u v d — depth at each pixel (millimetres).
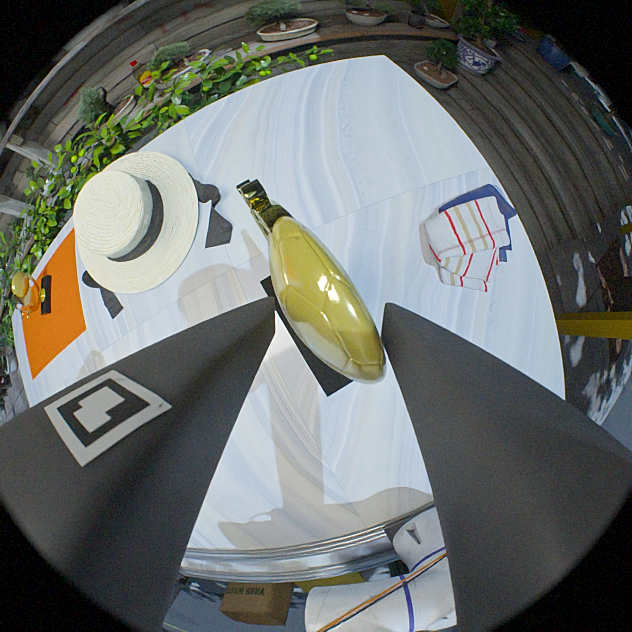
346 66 440
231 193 449
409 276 427
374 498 423
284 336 439
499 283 414
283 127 446
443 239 387
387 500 422
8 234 631
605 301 999
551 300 1063
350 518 425
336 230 436
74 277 476
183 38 481
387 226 430
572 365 1037
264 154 447
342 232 435
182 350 51
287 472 435
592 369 1011
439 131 424
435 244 391
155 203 367
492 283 416
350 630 127
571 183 615
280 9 400
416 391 59
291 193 442
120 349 462
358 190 434
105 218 308
